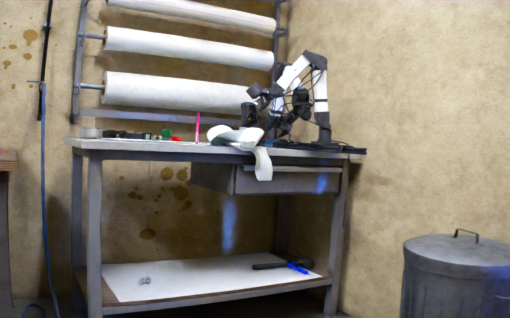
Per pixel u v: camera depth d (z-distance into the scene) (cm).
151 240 249.7
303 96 217.7
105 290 178.8
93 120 227.0
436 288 130.9
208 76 259.9
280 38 284.0
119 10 228.3
